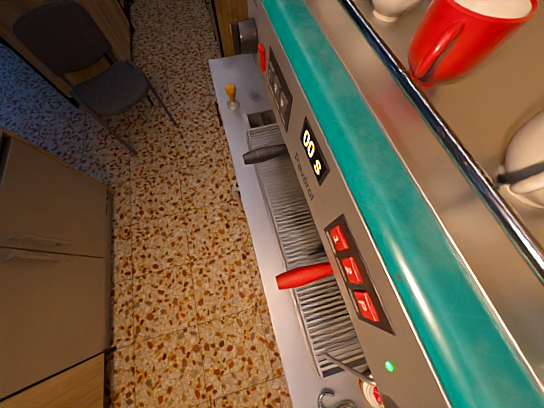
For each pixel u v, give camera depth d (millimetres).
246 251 1456
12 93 2016
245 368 1200
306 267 300
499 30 117
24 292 826
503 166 135
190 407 1132
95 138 1818
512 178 122
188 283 1373
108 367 1197
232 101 747
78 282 1074
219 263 1423
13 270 809
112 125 1875
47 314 890
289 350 482
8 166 884
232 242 1479
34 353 808
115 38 1825
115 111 1378
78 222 1169
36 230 932
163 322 1285
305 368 469
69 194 1156
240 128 731
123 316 1296
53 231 1010
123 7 2223
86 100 1331
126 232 1500
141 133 1843
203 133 1849
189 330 1270
